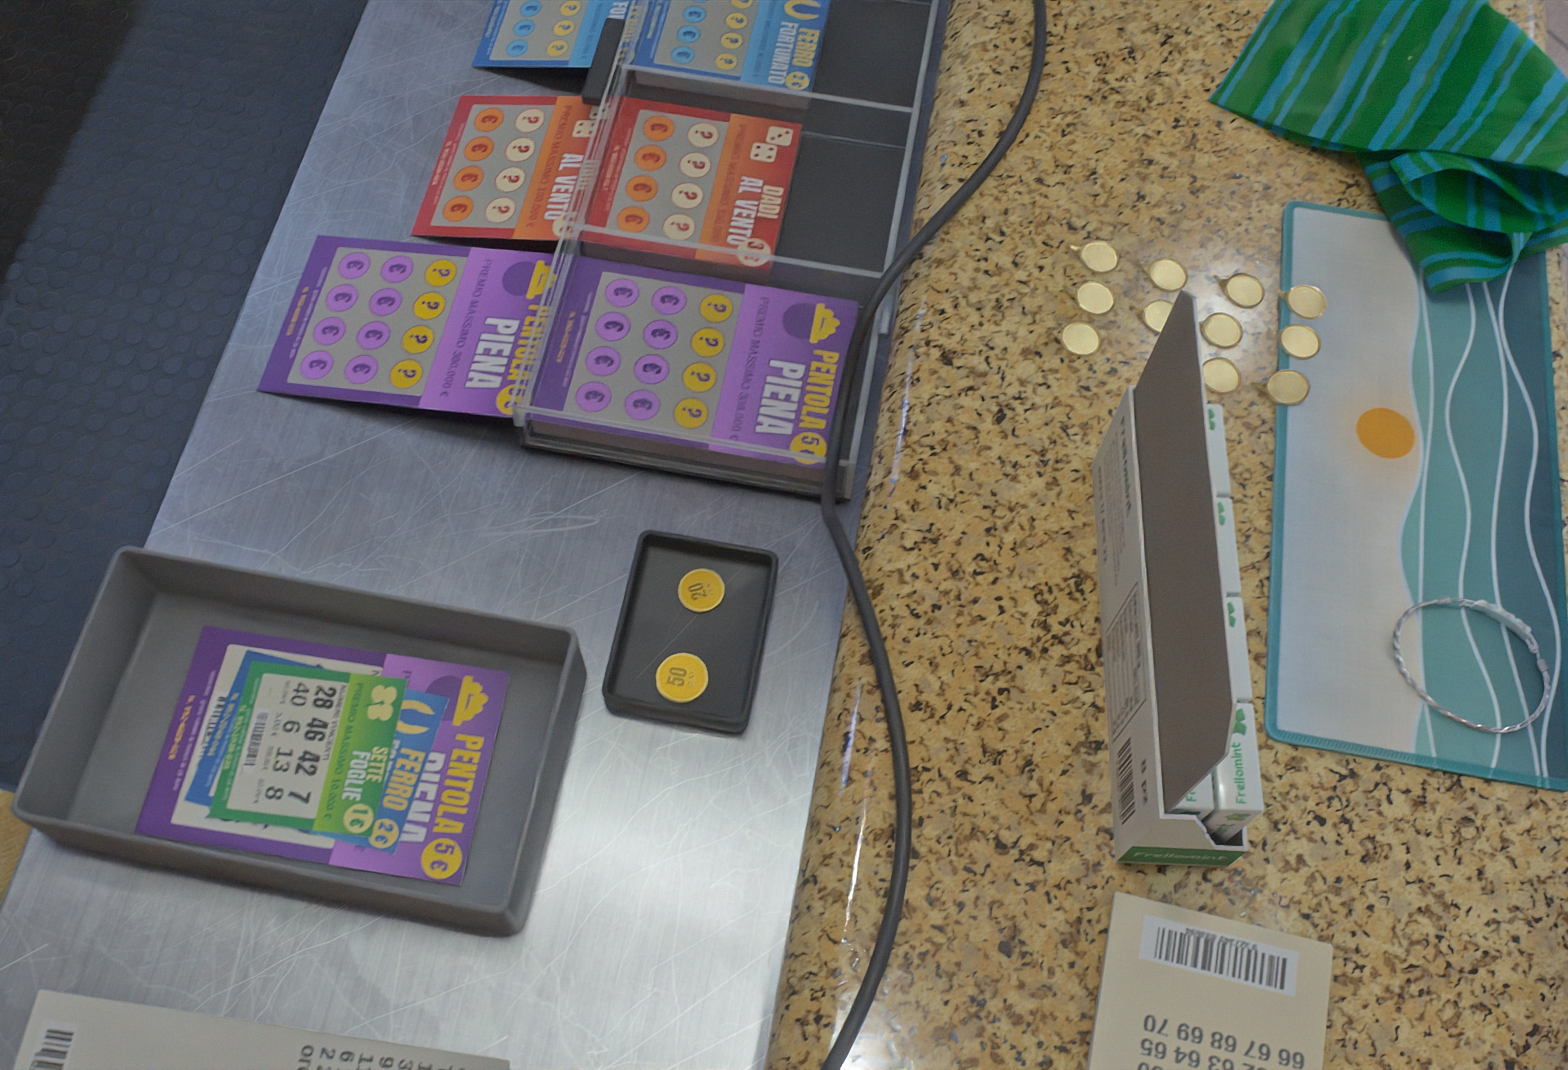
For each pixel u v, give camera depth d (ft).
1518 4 2.503
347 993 2.075
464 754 2.217
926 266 2.258
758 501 2.429
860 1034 1.751
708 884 2.152
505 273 2.558
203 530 2.389
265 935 2.108
